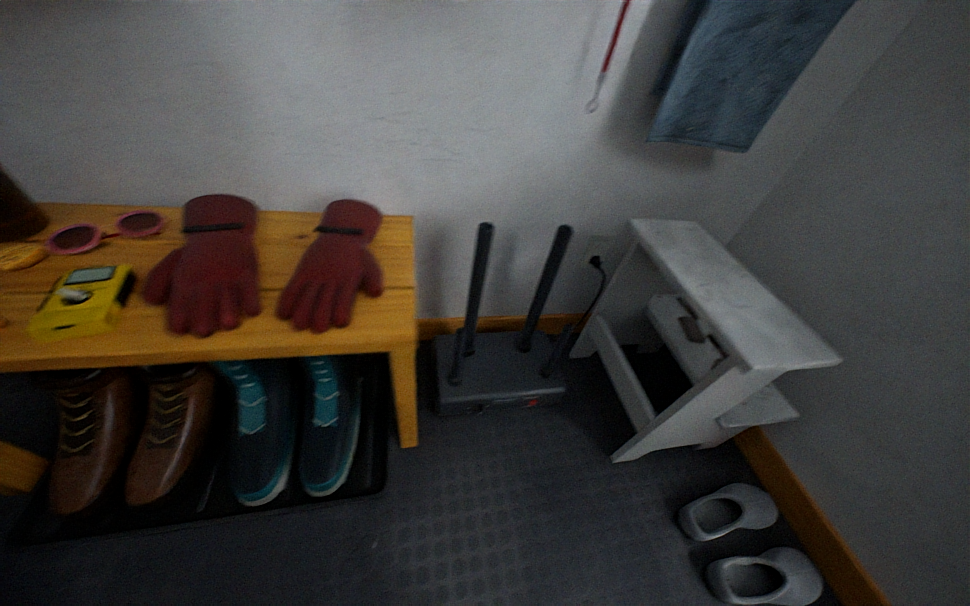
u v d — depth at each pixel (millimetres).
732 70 530
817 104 694
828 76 654
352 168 624
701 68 537
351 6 462
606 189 758
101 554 595
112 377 627
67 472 586
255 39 470
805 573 696
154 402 640
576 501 776
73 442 601
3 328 397
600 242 867
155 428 632
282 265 541
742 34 502
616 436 906
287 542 646
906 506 626
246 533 646
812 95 678
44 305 406
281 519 669
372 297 514
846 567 705
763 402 749
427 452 802
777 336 530
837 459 728
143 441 627
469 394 822
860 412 688
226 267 469
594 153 688
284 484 699
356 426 778
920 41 594
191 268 456
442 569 653
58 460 593
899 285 628
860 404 687
